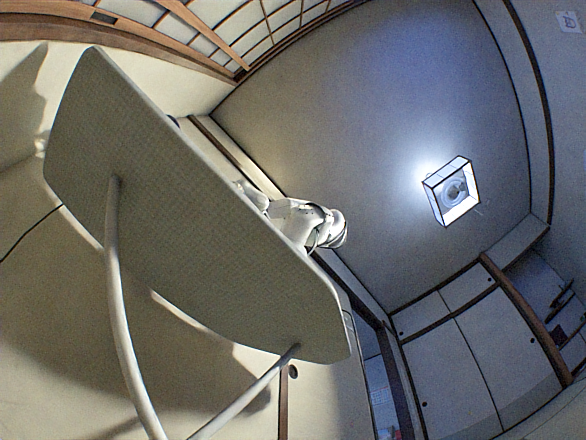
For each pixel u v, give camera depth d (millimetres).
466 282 2453
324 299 451
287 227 659
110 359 291
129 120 241
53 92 202
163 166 289
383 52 1258
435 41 1101
